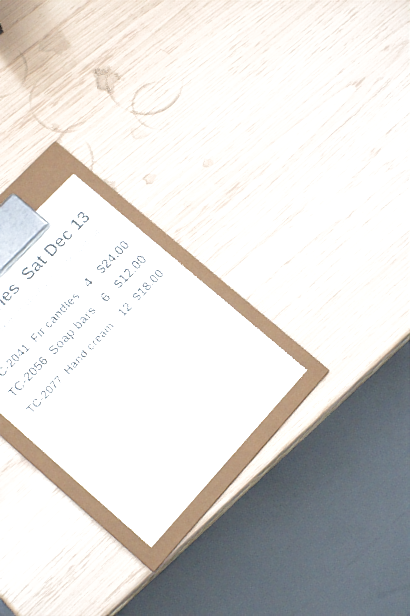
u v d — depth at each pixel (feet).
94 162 3.671
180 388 3.464
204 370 3.483
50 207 3.602
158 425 3.429
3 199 3.605
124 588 3.310
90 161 3.671
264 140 3.725
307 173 3.701
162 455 3.405
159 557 3.327
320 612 6.220
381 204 3.685
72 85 3.741
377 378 6.600
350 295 3.594
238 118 3.741
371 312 3.583
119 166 3.672
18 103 3.713
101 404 3.437
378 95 3.793
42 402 3.429
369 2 3.888
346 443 6.485
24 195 3.612
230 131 3.727
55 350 3.475
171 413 3.441
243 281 3.588
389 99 3.791
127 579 3.318
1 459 3.393
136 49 3.790
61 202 3.609
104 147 3.687
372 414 6.540
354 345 3.550
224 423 3.442
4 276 3.531
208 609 6.192
